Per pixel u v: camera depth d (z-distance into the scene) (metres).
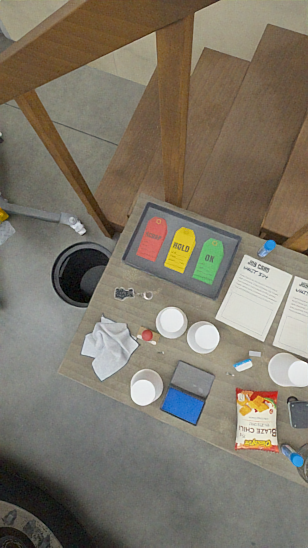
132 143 1.757
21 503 1.455
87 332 0.934
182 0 0.398
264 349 0.904
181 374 0.899
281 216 1.018
